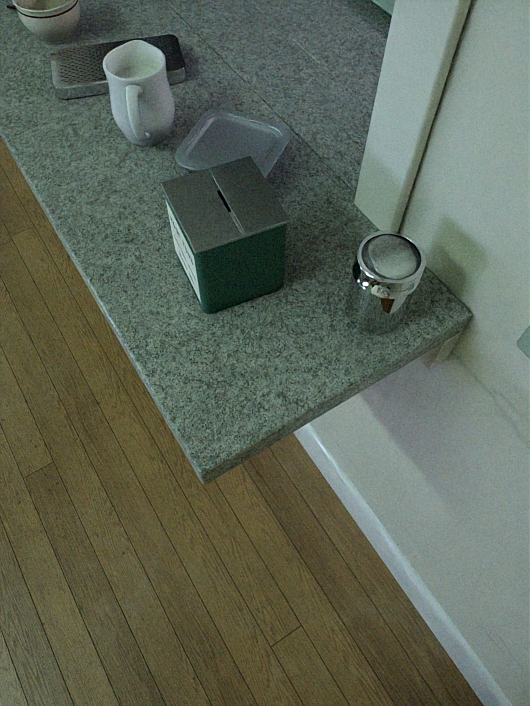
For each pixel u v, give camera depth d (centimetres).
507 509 77.0
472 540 91.0
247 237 54.2
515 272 54.9
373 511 128.7
